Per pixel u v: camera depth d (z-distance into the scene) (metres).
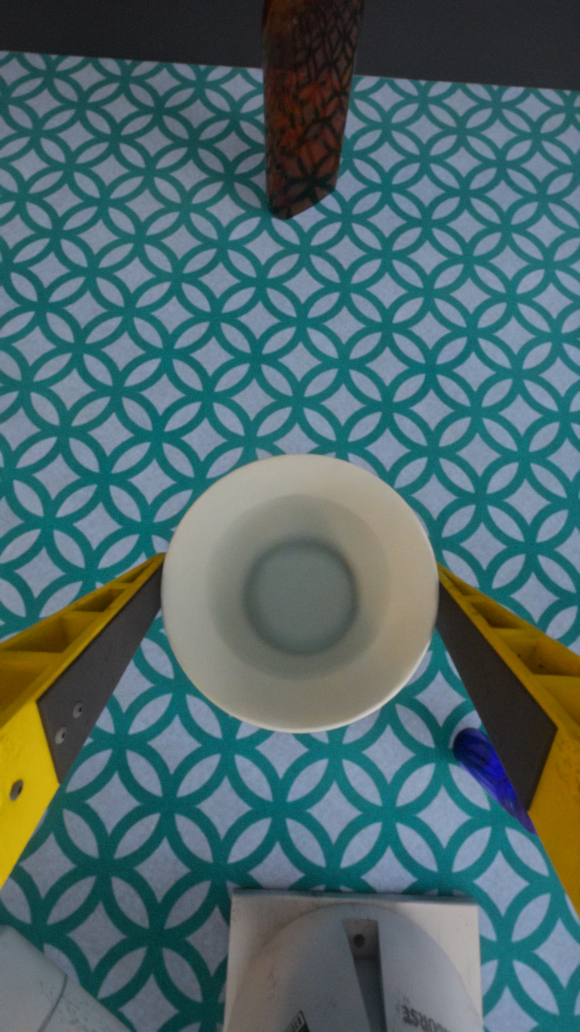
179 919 0.304
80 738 0.075
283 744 0.331
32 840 0.312
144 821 0.317
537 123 0.474
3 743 0.056
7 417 0.382
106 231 0.428
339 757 0.330
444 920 0.301
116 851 0.312
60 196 0.436
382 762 0.330
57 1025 0.139
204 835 0.316
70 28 0.453
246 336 0.407
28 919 0.302
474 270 0.430
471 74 0.475
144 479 0.373
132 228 0.430
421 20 0.432
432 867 0.315
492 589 0.361
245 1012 0.266
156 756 0.326
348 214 0.441
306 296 0.418
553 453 0.389
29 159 0.445
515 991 0.300
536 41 0.444
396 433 0.389
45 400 0.387
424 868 0.315
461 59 0.462
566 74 0.471
